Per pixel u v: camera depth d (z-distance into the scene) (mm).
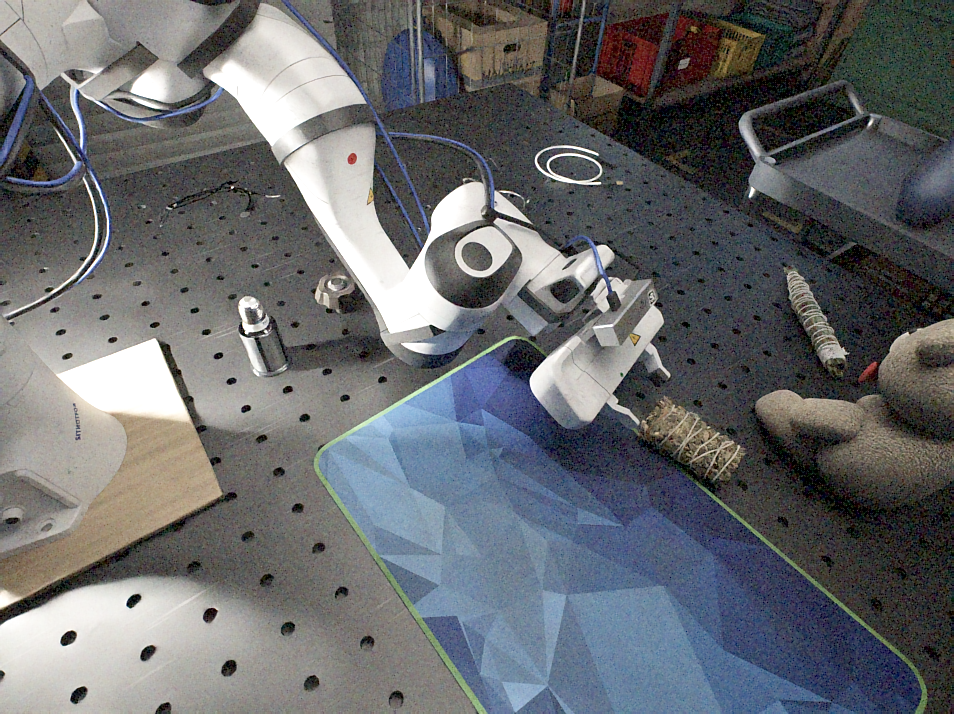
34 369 458
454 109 1214
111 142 2154
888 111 3012
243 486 552
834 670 460
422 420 617
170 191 923
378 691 434
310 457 579
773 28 3486
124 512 517
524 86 2402
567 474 578
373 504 543
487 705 430
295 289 765
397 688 436
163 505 524
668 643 468
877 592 510
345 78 528
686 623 480
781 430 593
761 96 3564
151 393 616
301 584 488
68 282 529
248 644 453
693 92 3132
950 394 428
